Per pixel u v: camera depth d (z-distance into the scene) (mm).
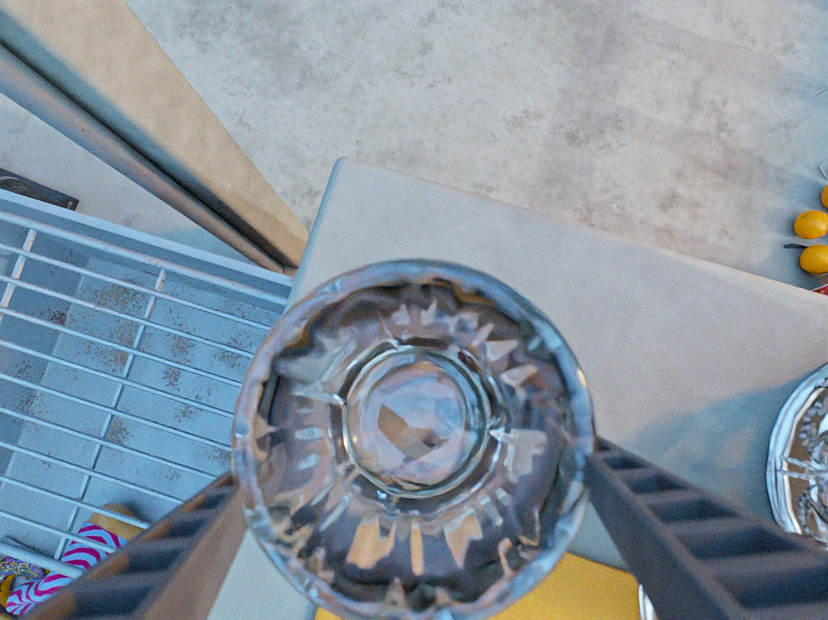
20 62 380
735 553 86
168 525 107
